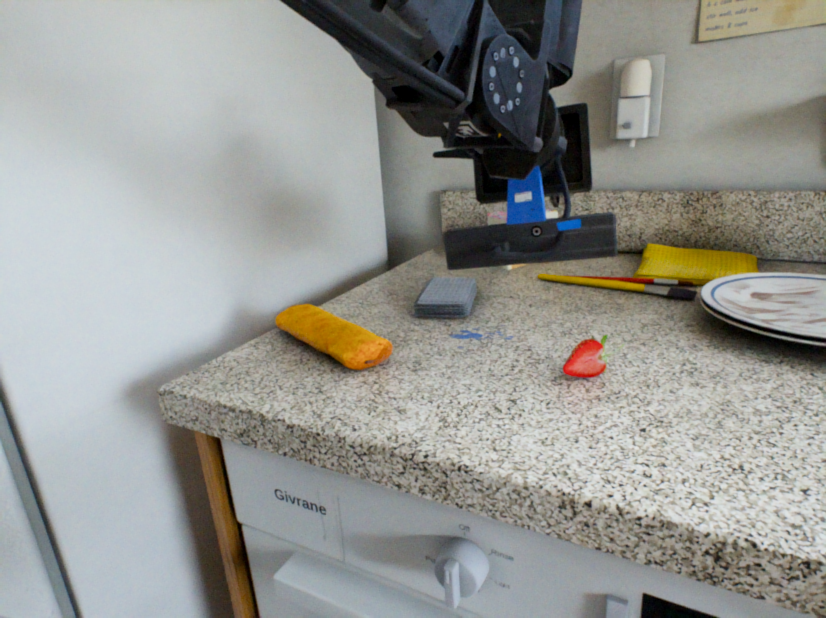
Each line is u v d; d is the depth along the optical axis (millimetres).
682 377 454
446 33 268
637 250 849
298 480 492
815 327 504
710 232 794
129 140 550
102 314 543
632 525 308
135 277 571
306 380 487
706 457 350
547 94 353
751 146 755
